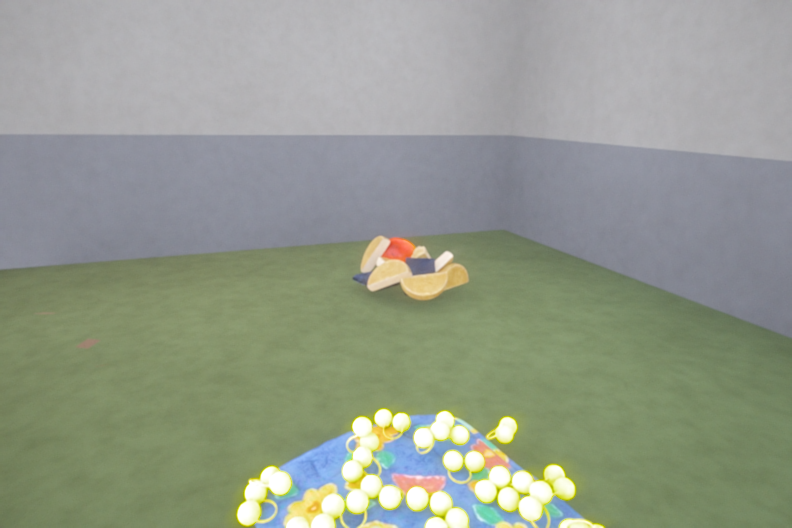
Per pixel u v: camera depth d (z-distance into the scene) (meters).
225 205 1.993
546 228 2.232
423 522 0.665
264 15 1.874
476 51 2.231
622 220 1.843
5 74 1.632
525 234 2.372
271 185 2.041
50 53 1.662
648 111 1.703
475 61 2.242
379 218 2.258
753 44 1.381
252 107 1.939
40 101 1.684
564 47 2.037
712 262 1.541
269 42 1.904
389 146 2.190
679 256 1.643
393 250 1.666
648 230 1.743
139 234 1.902
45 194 1.756
